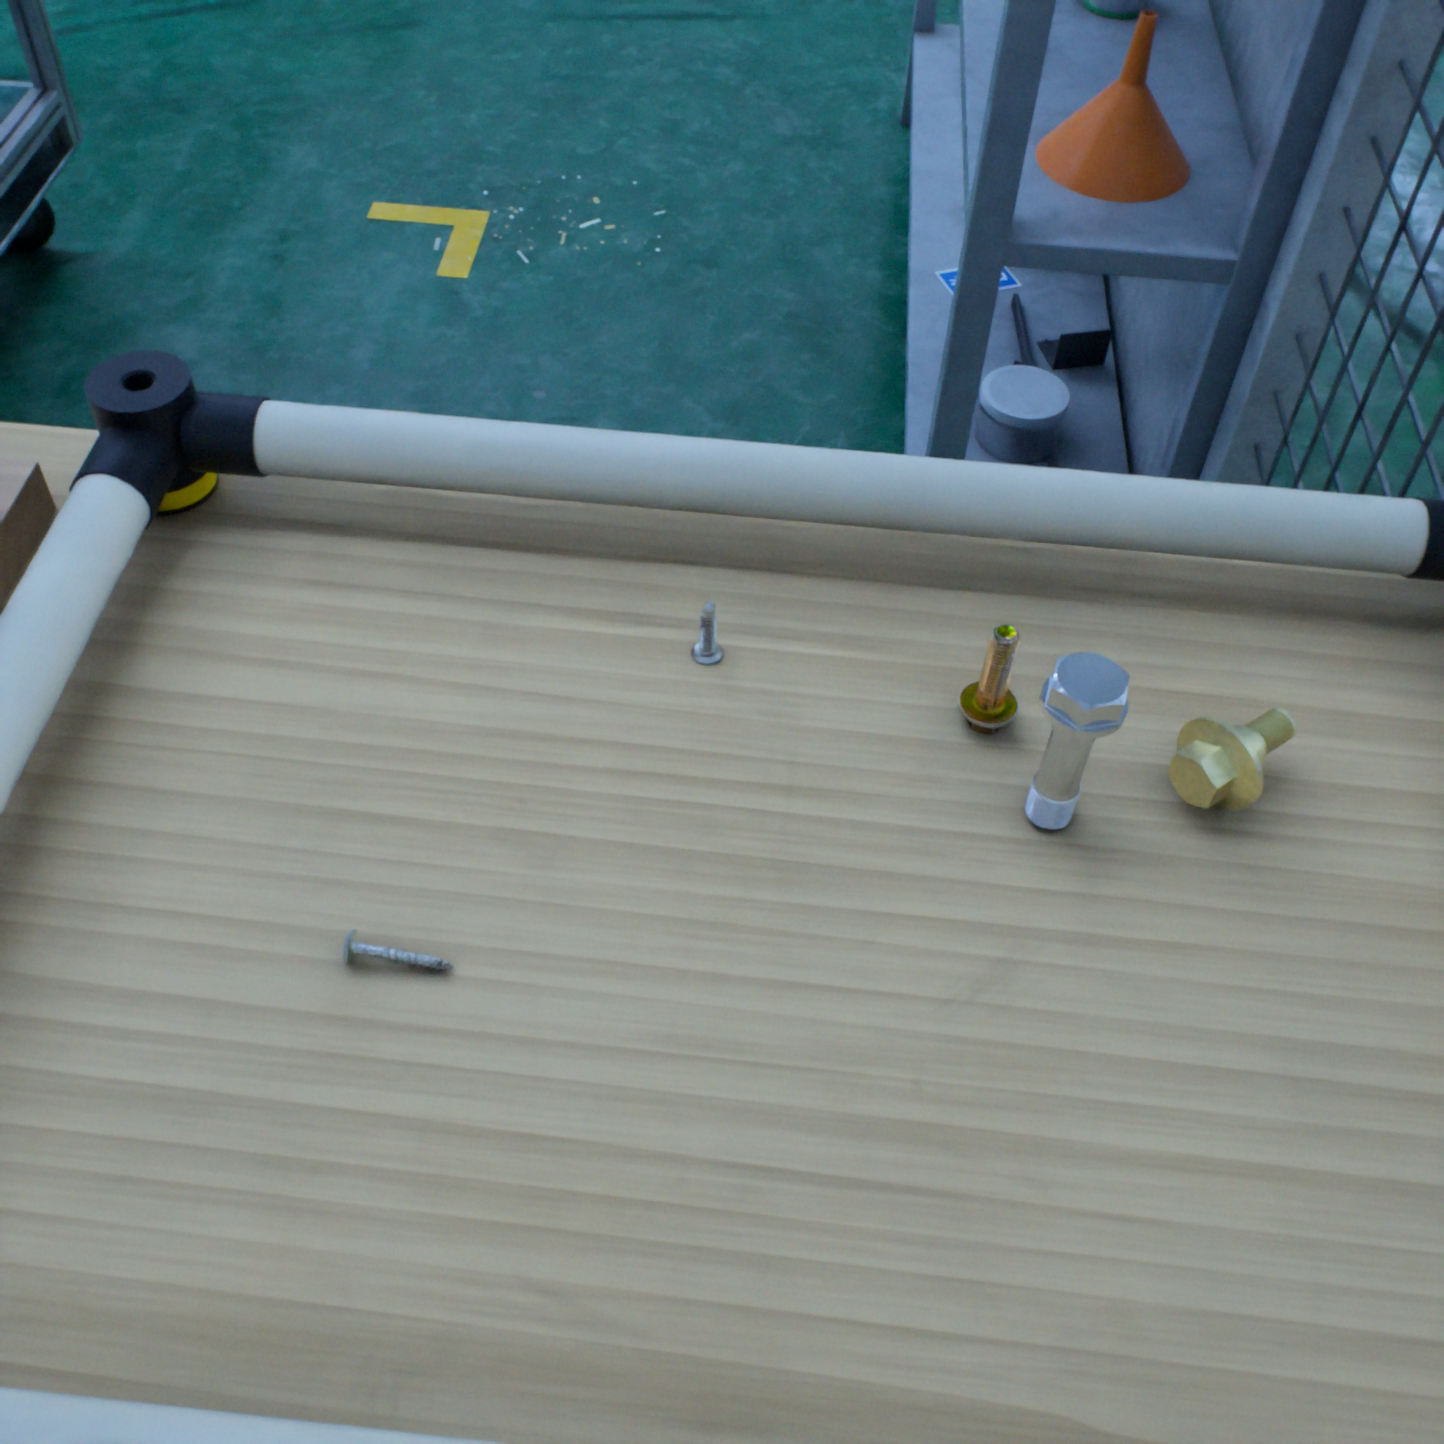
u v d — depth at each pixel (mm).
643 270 1992
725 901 484
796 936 477
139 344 1852
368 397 1799
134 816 498
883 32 2460
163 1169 420
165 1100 434
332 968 464
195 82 2278
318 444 568
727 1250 411
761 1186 423
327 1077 440
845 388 1841
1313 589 588
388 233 2029
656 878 489
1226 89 1274
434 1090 438
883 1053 451
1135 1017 462
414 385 1817
